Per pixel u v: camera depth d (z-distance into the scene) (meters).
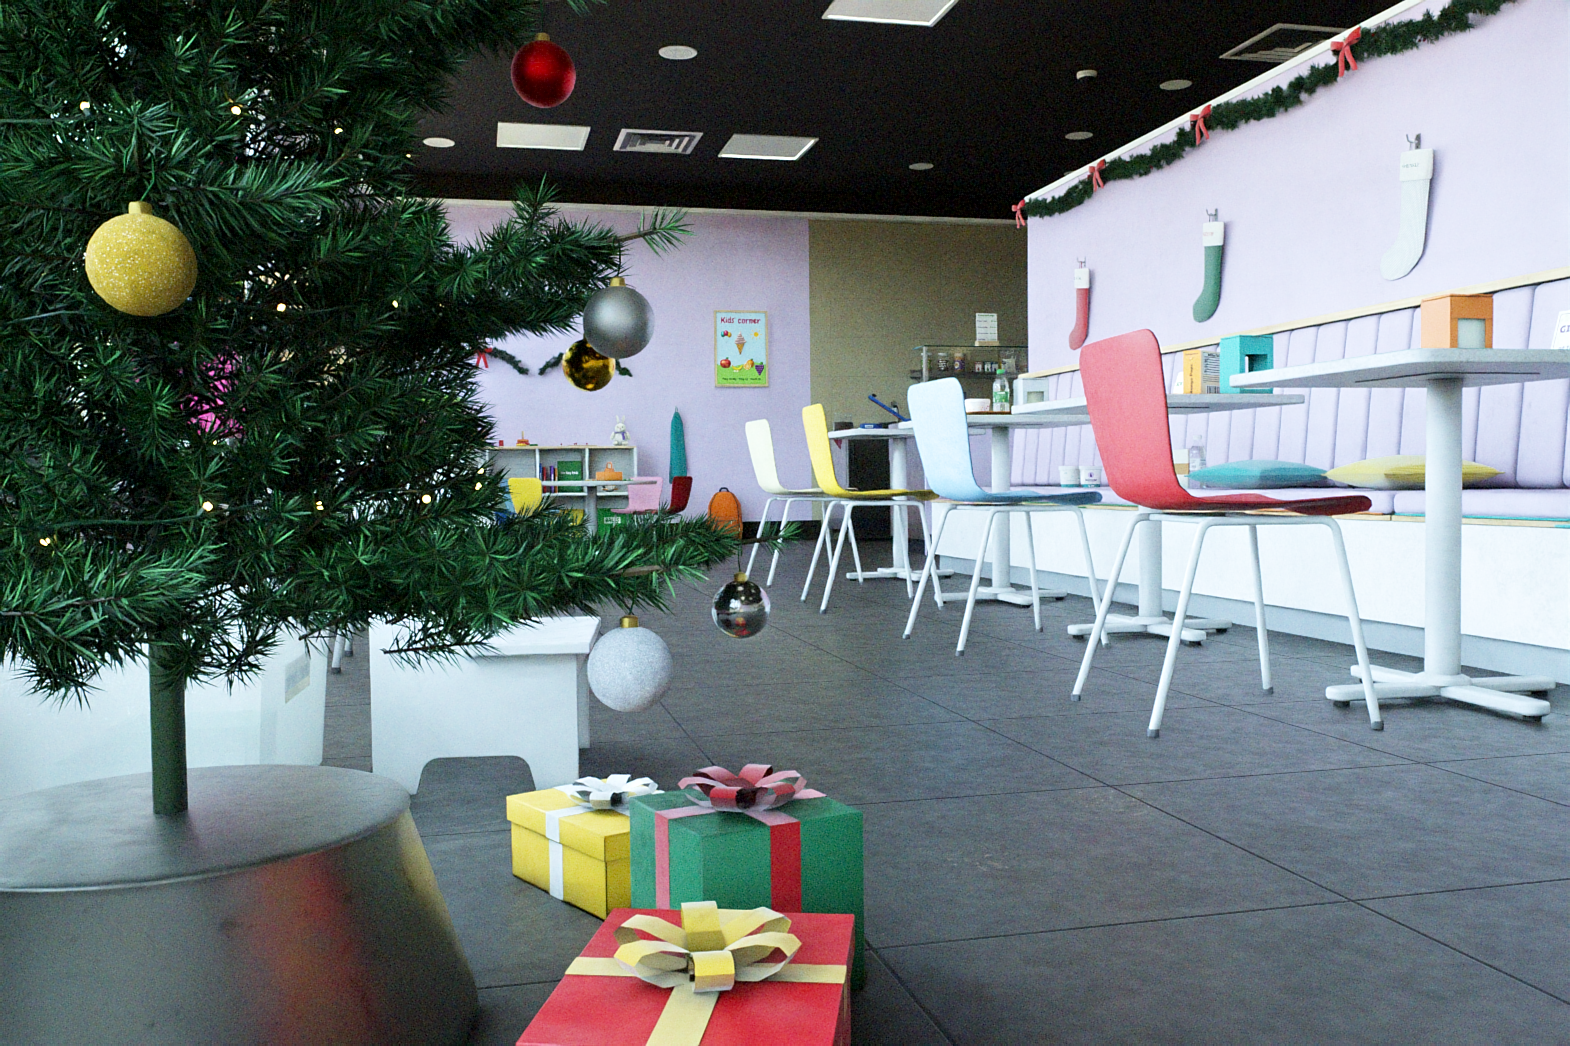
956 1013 1.227
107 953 0.967
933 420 3.865
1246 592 4.274
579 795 1.644
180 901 0.994
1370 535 3.678
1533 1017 1.202
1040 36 7.025
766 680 3.281
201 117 0.958
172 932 0.985
